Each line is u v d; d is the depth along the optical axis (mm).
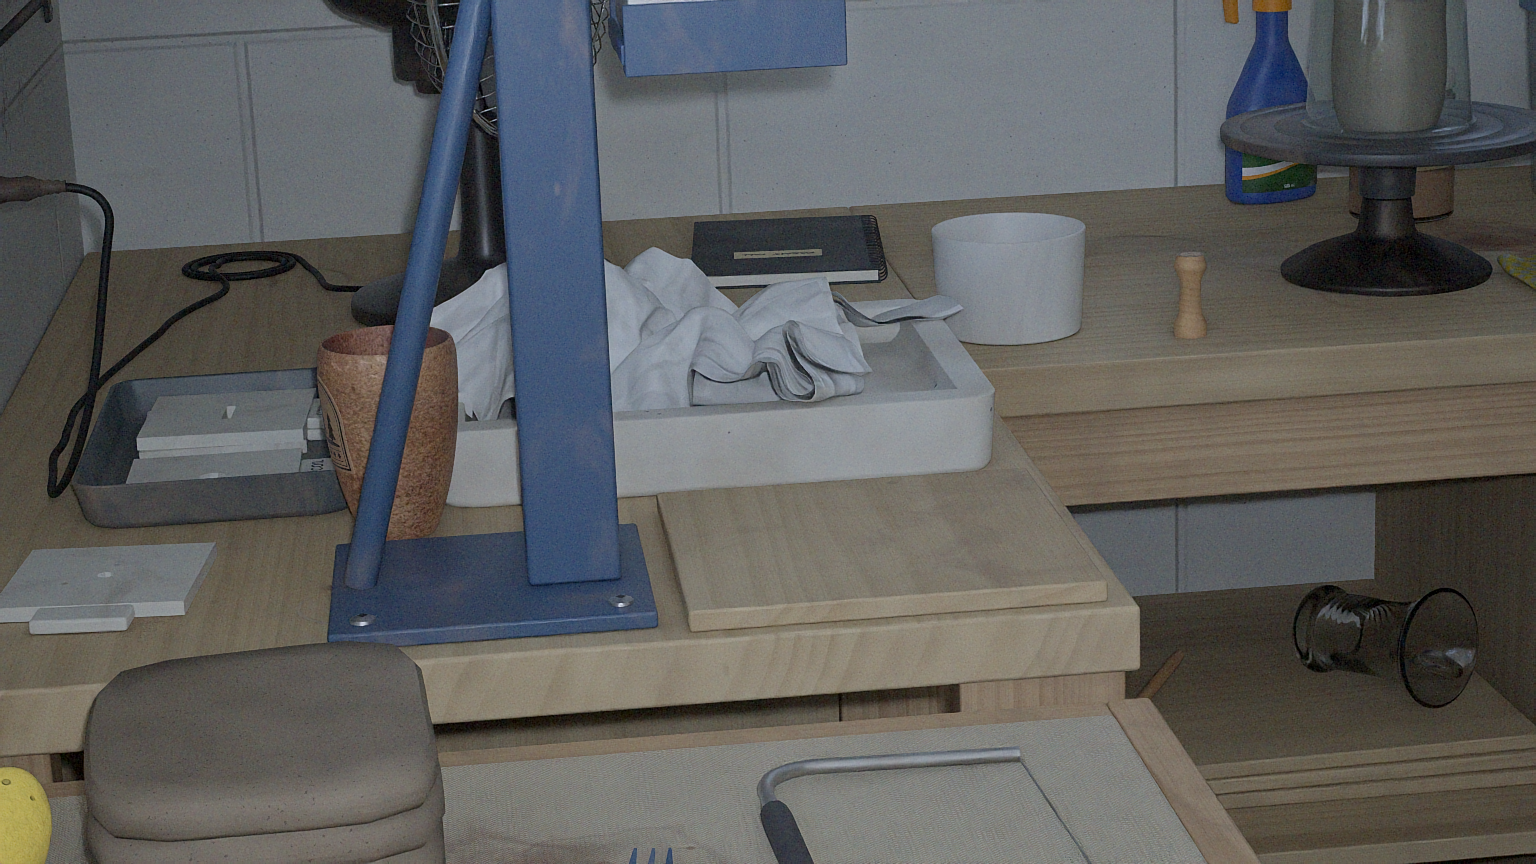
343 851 1236
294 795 1226
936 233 2145
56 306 2359
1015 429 2066
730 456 1771
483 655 1518
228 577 1658
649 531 1710
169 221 2555
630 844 1377
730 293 2299
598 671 1526
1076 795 1412
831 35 1495
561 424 1567
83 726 1502
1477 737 2277
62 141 2463
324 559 1683
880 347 1996
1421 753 2268
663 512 1705
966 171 2623
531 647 1526
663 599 1591
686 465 1770
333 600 1580
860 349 1868
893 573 1580
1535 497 2327
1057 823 1381
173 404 1955
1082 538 1666
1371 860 2182
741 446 1770
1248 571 2752
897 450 1782
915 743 1485
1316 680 2410
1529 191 2559
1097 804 1401
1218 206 2549
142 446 1878
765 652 1533
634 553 1638
